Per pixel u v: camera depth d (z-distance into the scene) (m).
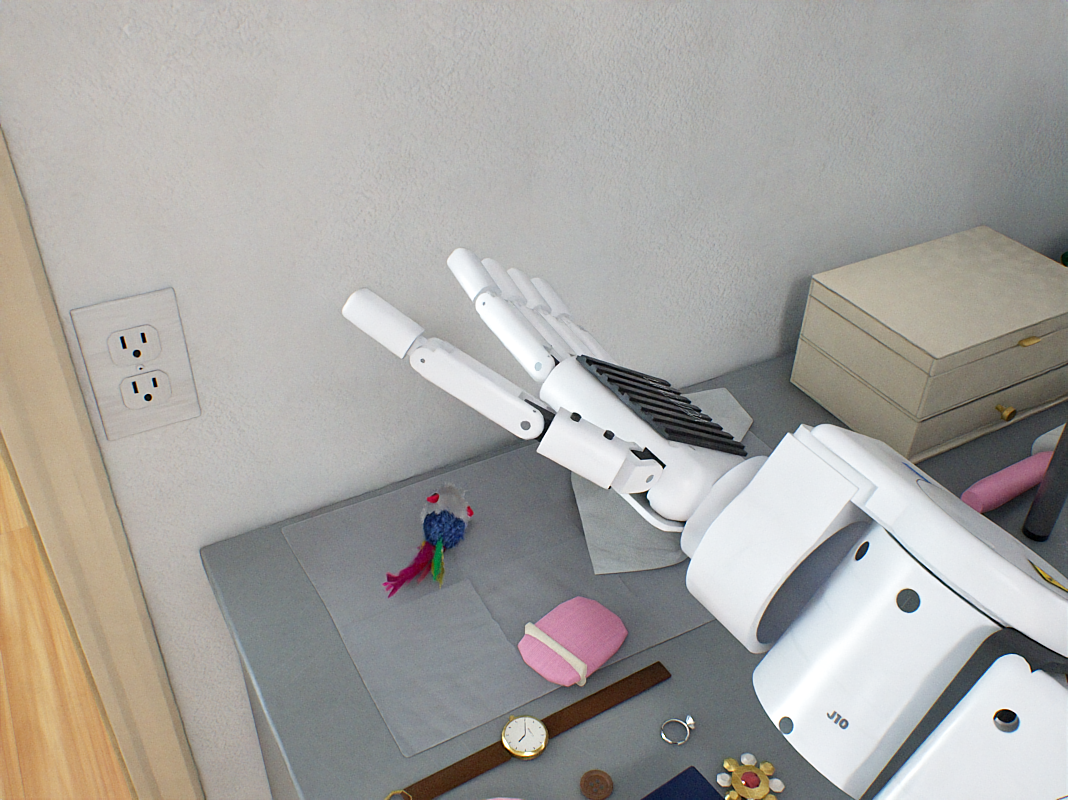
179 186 0.679
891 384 0.920
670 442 0.396
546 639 0.737
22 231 0.630
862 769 0.334
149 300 0.705
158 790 0.973
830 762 0.337
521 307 0.470
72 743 1.662
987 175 1.120
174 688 0.924
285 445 0.839
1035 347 0.938
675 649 0.760
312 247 0.753
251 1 0.638
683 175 0.897
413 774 0.670
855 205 1.036
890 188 1.049
